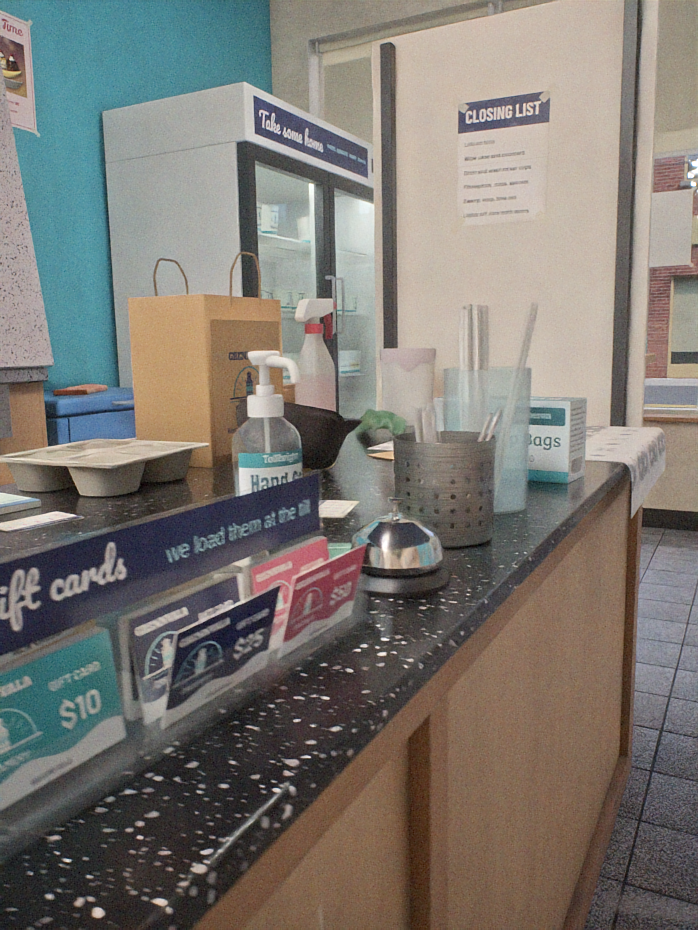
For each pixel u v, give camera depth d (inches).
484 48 69.79
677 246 152.03
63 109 128.46
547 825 42.13
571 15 66.03
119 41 138.54
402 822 23.27
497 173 70.90
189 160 127.28
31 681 13.19
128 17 140.13
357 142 154.59
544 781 40.79
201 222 128.00
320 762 14.32
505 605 29.21
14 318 91.78
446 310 75.13
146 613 15.51
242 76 171.18
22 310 92.87
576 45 66.20
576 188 67.93
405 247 76.12
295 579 17.88
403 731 20.89
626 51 63.43
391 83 73.21
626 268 65.91
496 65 69.53
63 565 14.04
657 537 148.64
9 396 93.45
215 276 128.31
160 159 129.97
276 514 19.66
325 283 146.24
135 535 15.52
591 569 49.74
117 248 137.19
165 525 16.24
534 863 39.79
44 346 95.30
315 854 18.44
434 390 76.94
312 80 178.61
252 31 173.49
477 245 72.76
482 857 31.17
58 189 128.50
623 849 58.41
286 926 17.40
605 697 58.30
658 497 155.09
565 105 67.33
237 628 16.35
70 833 12.24
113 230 137.00
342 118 178.06
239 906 14.27
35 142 123.94
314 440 42.78
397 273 76.92
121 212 135.56
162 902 10.68
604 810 59.50
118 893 10.87
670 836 59.80
